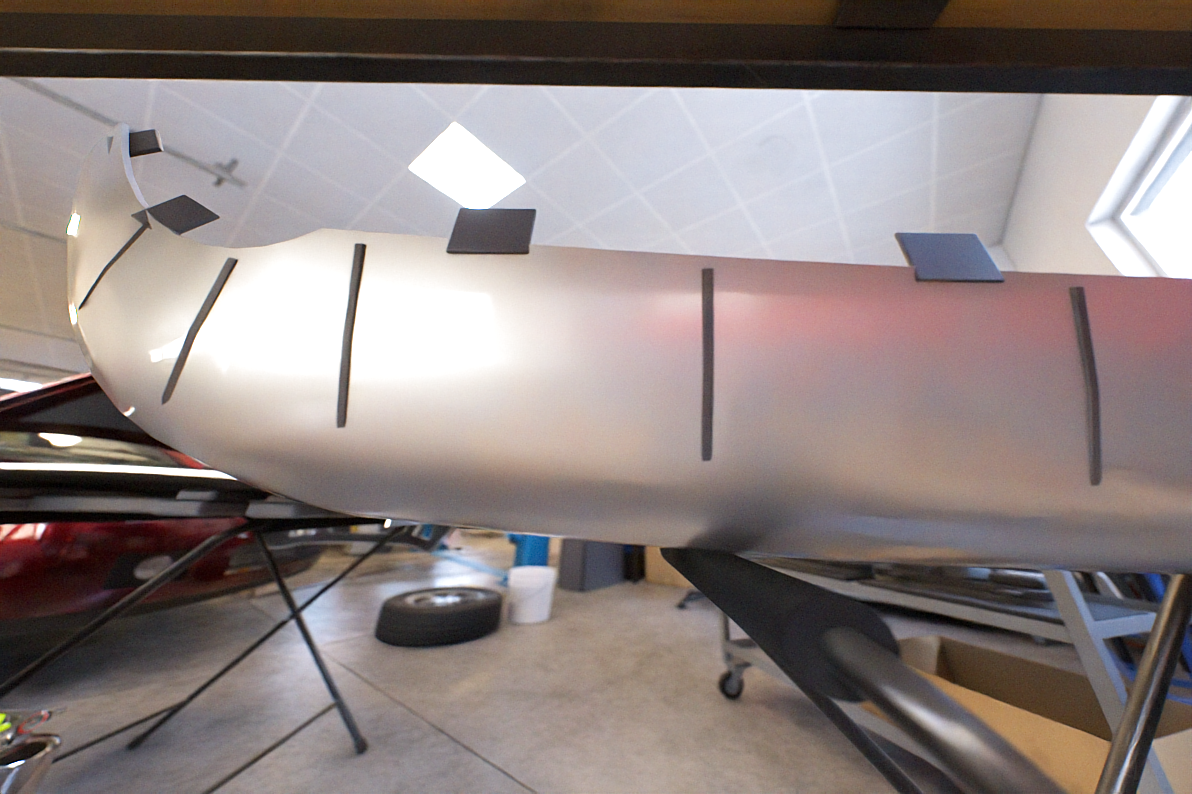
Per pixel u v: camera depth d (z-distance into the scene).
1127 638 2.275
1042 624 0.754
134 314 0.218
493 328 0.197
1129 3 0.189
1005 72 0.185
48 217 3.353
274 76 0.193
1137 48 0.190
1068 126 2.094
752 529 0.210
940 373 0.188
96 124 2.504
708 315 0.193
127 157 0.285
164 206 0.243
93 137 2.595
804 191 2.917
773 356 0.191
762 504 0.191
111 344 0.222
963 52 0.187
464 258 0.203
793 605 0.157
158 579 0.685
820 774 1.050
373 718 1.277
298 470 0.202
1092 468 0.183
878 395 0.188
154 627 2.122
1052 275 0.195
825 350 0.191
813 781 1.022
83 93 2.312
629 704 1.401
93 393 1.846
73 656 1.719
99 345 0.226
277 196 3.069
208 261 0.211
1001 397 0.186
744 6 0.193
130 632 2.036
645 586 3.478
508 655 1.831
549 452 0.191
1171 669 0.423
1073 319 0.191
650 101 2.292
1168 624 0.446
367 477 0.200
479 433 0.193
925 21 0.193
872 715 1.063
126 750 1.091
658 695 1.472
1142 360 0.188
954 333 0.191
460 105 2.337
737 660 1.528
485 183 2.896
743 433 0.188
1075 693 0.986
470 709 1.345
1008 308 0.193
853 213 3.123
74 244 0.268
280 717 1.271
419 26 0.196
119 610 0.667
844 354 0.190
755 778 1.029
